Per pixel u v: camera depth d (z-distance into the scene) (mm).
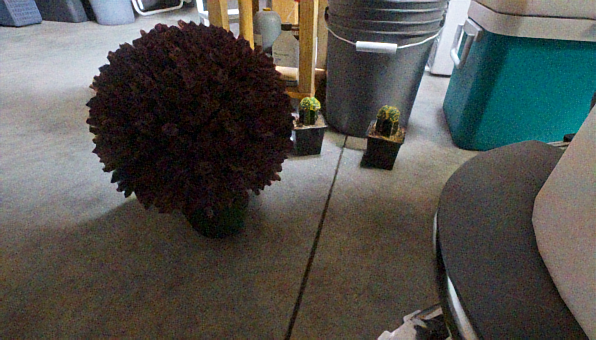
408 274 484
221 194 395
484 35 702
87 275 474
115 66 383
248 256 509
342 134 868
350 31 703
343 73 775
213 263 496
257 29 912
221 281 469
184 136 328
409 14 645
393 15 646
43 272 477
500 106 717
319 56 977
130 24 2213
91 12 2303
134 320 417
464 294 109
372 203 624
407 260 506
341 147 808
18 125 885
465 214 144
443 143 833
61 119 922
